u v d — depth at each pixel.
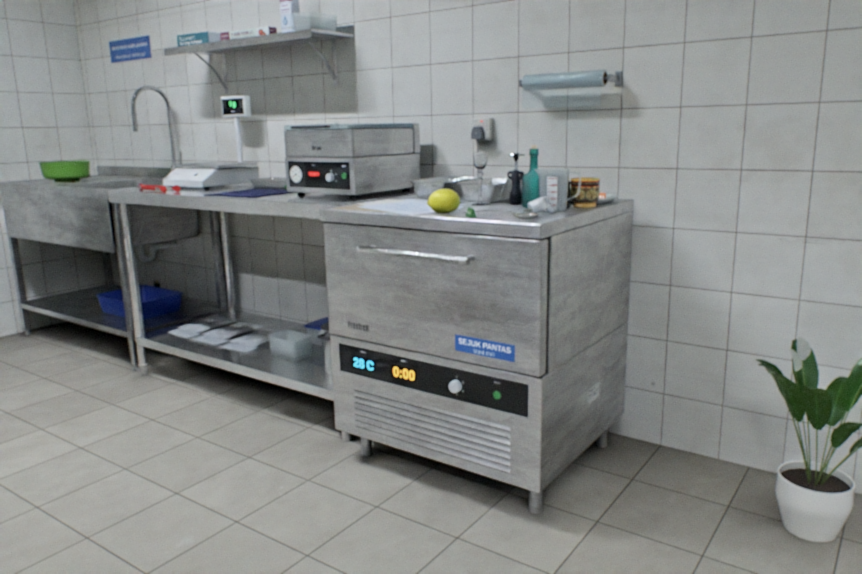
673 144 2.280
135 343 3.382
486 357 1.973
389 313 2.157
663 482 2.249
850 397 1.912
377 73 2.933
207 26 3.502
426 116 2.830
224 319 3.565
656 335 2.440
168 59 3.735
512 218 1.903
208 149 3.685
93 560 1.899
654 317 2.431
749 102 2.124
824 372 2.148
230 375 3.321
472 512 2.097
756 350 2.253
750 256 2.208
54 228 3.569
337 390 2.376
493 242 1.885
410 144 2.737
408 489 2.239
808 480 1.940
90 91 4.237
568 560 1.857
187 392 3.115
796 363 1.857
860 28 1.926
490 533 1.987
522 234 1.815
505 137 2.637
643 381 2.501
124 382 3.257
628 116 2.349
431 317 2.062
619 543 1.927
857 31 1.931
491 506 2.128
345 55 3.016
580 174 2.490
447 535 1.982
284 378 2.710
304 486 2.271
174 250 4.044
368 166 2.546
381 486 2.261
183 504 2.176
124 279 3.299
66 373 3.396
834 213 2.049
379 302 2.173
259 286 3.657
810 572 1.787
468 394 2.045
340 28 2.993
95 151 4.335
